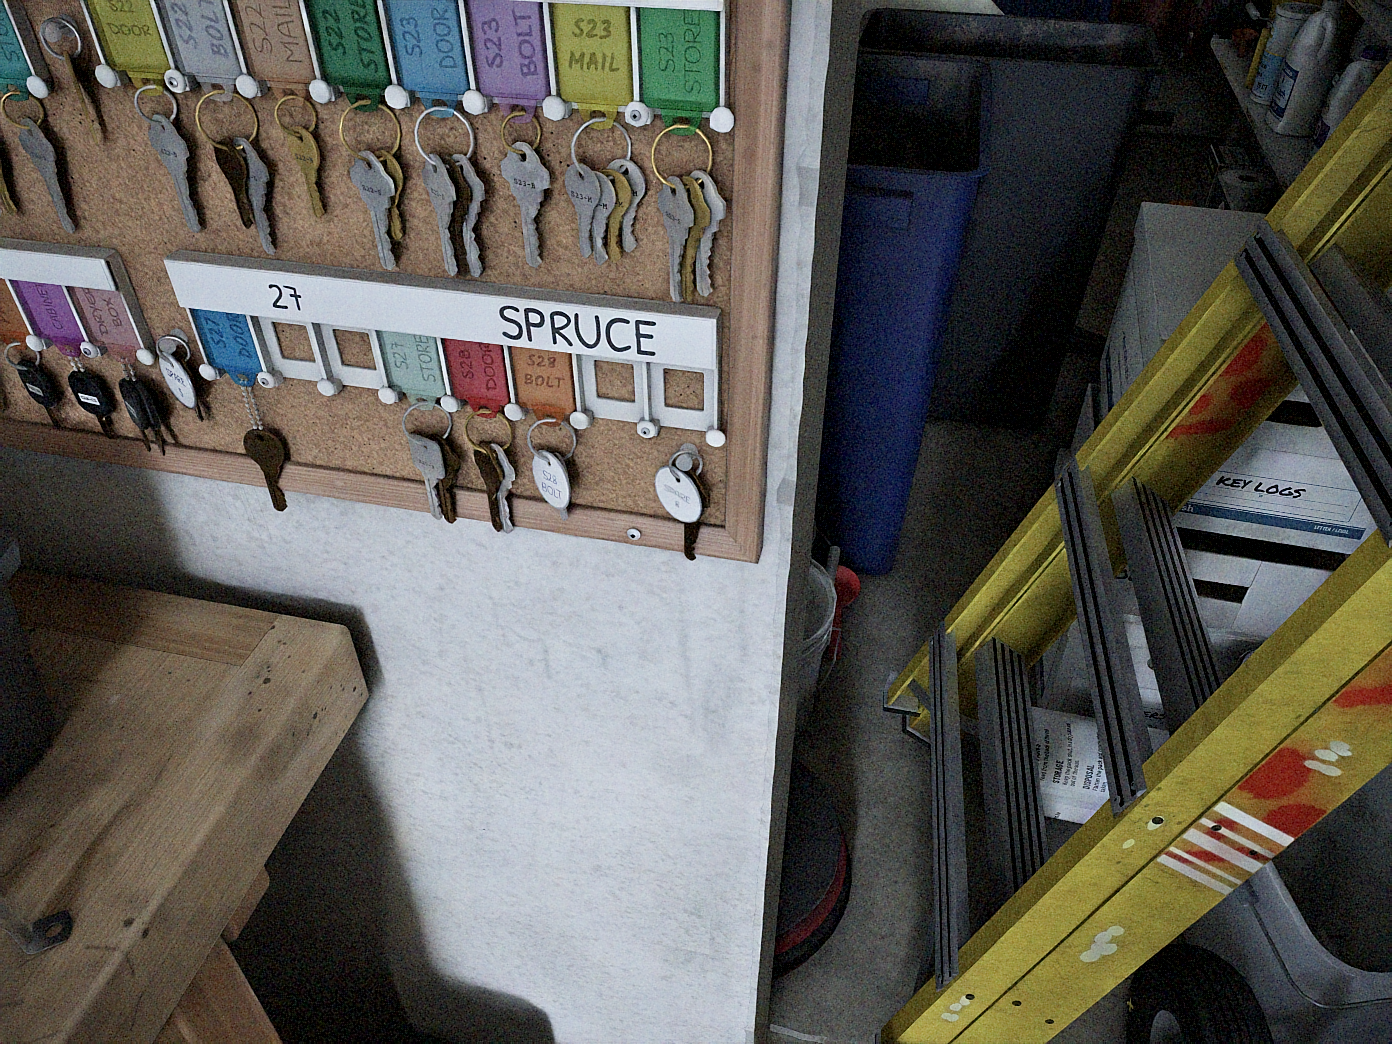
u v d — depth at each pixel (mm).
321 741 621
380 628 659
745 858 727
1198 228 1411
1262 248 961
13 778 536
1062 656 1506
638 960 858
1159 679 971
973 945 1024
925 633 1778
